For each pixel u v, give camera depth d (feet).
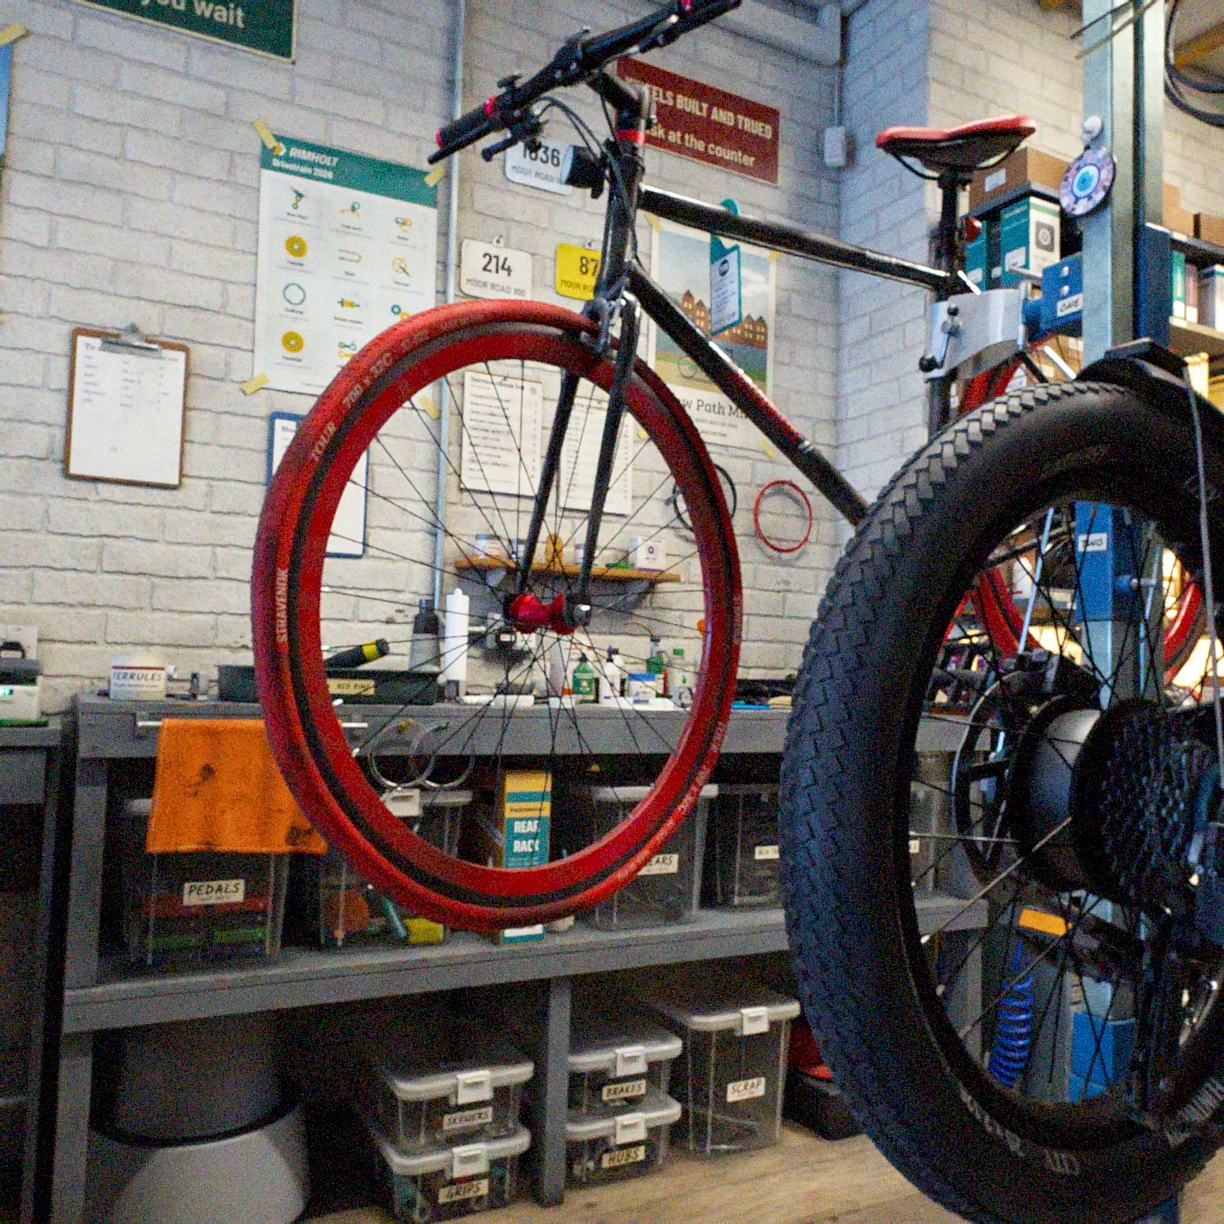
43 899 5.794
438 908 3.442
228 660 7.689
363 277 8.255
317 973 5.916
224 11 7.841
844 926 1.698
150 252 7.547
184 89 7.700
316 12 8.173
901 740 1.806
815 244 4.571
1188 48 11.033
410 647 7.937
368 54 8.352
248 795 5.606
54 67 7.306
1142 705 2.152
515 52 8.963
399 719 6.184
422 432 8.442
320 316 8.084
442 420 8.444
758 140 10.121
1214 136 11.603
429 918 3.453
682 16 3.604
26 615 7.094
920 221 9.557
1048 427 1.977
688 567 9.566
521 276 8.879
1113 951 2.795
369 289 8.274
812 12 10.516
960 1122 1.807
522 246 8.919
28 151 7.213
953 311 4.784
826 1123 7.686
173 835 5.414
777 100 10.268
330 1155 7.206
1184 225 9.562
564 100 9.167
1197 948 1.931
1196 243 9.528
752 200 10.080
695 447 4.359
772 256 10.141
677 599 9.495
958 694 4.287
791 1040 8.210
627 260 3.914
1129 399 2.142
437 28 8.635
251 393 7.838
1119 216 3.978
